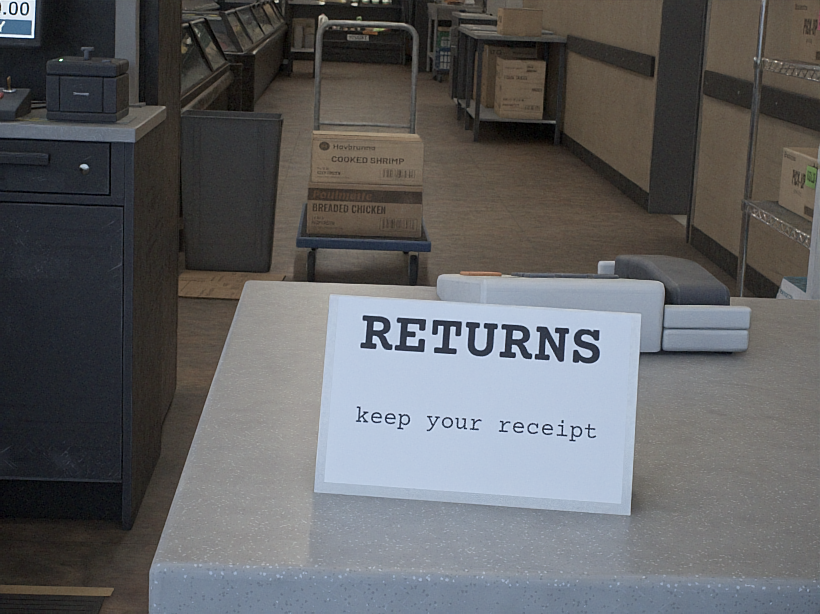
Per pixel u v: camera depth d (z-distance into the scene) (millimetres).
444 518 773
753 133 4654
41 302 3273
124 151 3218
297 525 754
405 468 801
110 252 3257
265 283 1340
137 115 3476
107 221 3244
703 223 7290
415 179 6107
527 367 803
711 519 789
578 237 7613
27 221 3237
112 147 3213
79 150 3208
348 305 815
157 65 3759
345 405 808
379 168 6088
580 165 10699
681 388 1047
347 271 6470
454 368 806
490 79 12892
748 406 1009
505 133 12758
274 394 988
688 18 8330
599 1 10495
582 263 6900
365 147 6067
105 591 3034
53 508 3427
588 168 10542
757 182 6373
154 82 3767
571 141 11522
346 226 6114
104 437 3337
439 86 18114
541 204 8706
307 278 6166
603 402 798
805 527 783
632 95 9184
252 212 6297
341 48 22364
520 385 802
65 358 3299
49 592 3017
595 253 7175
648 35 8763
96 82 3235
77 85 3234
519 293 1112
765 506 813
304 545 728
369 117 13677
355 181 6092
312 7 22997
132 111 3568
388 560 714
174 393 4491
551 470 795
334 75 19286
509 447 799
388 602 705
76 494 3423
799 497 830
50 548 3257
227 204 6285
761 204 4635
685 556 736
